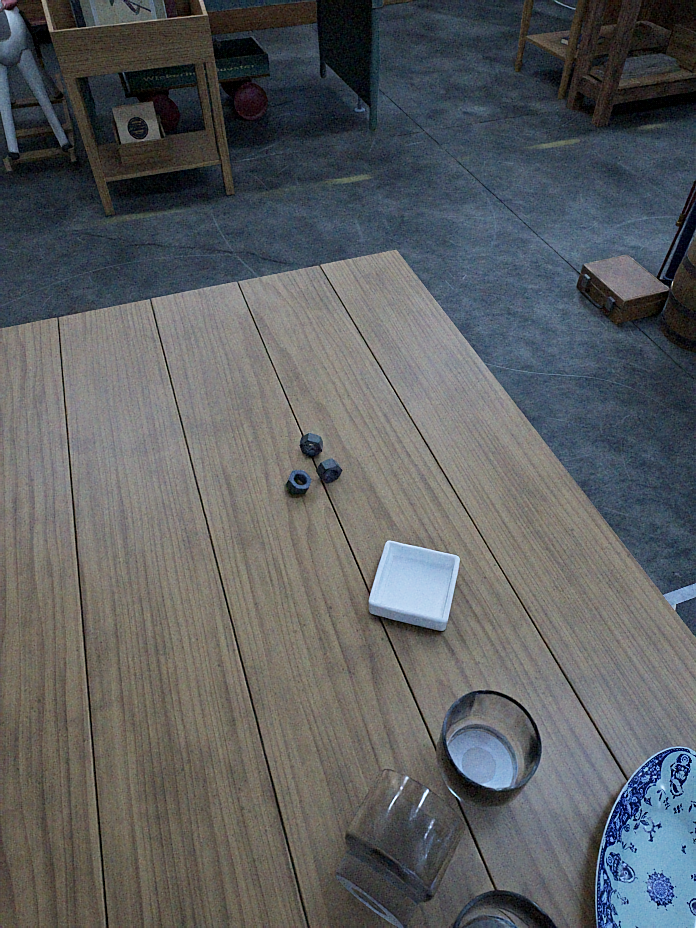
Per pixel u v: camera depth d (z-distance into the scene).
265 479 0.858
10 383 0.994
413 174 3.155
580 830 0.577
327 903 0.543
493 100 3.797
